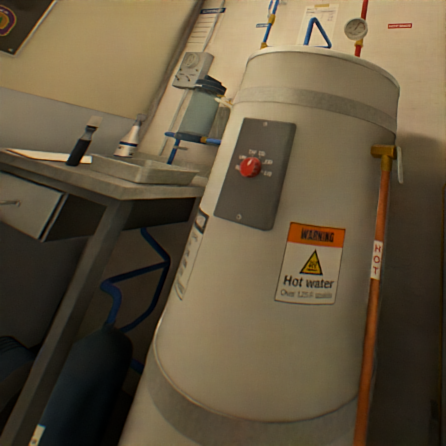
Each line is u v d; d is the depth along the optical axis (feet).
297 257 1.410
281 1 4.618
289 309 1.327
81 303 1.730
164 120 4.429
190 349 1.312
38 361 1.605
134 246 3.607
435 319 2.353
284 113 1.719
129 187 1.967
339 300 1.428
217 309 1.344
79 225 2.220
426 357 2.269
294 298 1.346
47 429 1.859
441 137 2.975
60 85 3.430
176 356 1.334
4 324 3.064
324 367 1.308
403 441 2.108
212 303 1.366
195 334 1.333
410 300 2.462
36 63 3.209
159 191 2.198
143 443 1.232
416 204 2.775
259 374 1.225
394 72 3.491
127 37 4.175
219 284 1.394
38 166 2.345
